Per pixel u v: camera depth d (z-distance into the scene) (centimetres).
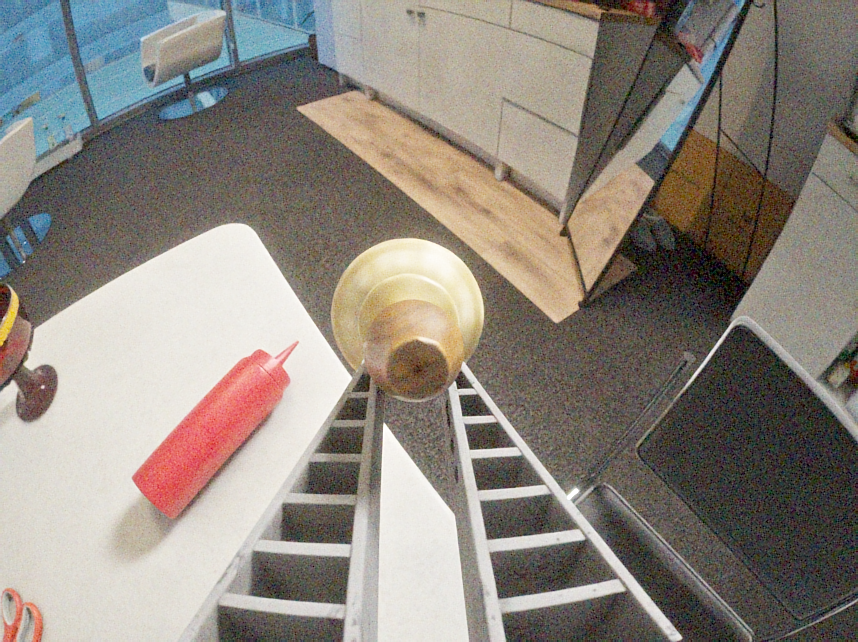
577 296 151.8
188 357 43.8
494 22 144.8
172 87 298.9
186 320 47.1
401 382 8.8
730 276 161.8
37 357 42.7
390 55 212.2
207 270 52.4
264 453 37.3
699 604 48.8
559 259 163.8
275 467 36.5
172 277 51.7
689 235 176.9
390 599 29.6
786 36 92.6
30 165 155.1
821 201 88.0
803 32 84.8
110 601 26.1
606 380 129.6
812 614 32.8
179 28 251.5
